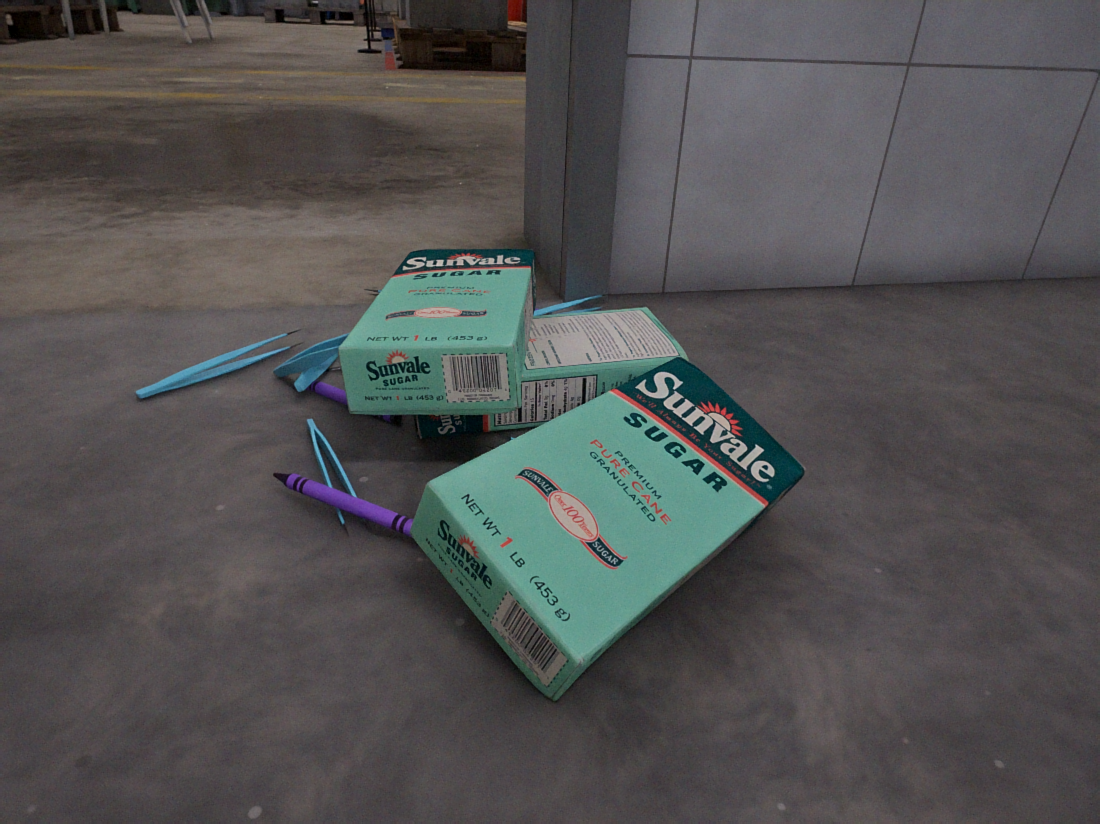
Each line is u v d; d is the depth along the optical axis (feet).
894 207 2.235
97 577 1.054
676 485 1.038
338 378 1.637
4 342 1.734
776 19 1.889
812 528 1.222
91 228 2.584
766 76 1.956
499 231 2.758
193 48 11.146
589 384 1.442
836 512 1.264
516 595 0.848
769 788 0.806
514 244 2.615
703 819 0.772
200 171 3.456
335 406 1.524
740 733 0.867
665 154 2.006
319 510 1.212
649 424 1.106
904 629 1.026
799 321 2.057
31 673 0.903
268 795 0.777
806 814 0.781
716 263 2.205
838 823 0.774
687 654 0.970
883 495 1.315
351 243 2.548
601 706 0.893
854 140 2.099
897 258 2.329
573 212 1.965
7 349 1.701
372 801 0.775
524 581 0.853
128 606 1.007
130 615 0.993
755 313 2.099
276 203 2.999
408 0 9.059
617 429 1.074
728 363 1.789
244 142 4.182
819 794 0.802
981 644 1.007
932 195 2.241
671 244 2.143
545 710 0.884
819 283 2.315
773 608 1.052
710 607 1.049
